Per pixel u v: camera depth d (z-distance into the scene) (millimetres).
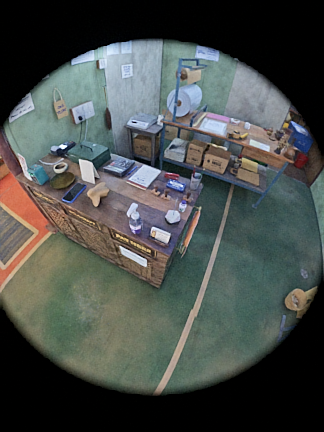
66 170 1067
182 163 2161
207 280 1479
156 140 2296
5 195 2062
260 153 1569
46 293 1328
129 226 801
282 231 1864
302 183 2539
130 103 2079
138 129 2047
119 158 1148
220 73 2035
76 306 1287
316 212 2098
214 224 1891
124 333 1187
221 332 1206
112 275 1475
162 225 814
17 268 1441
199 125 1780
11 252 1540
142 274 1273
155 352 1112
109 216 835
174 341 1165
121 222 815
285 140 1369
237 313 1298
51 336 1116
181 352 1116
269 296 1384
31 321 1163
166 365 1056
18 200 2009
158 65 2218
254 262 1603
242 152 1659
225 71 1980
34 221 1808
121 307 1309
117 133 2119
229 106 2333
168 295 1387
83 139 1642
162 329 1218
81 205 875
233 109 2337
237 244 1732
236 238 1781
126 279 1459
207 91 2318
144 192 958
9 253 1530
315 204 2182
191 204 913
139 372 1018
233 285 1453
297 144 2796
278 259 1626
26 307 1229
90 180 984
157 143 2373
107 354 1084
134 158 2684
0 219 1796
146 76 2102
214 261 1601
